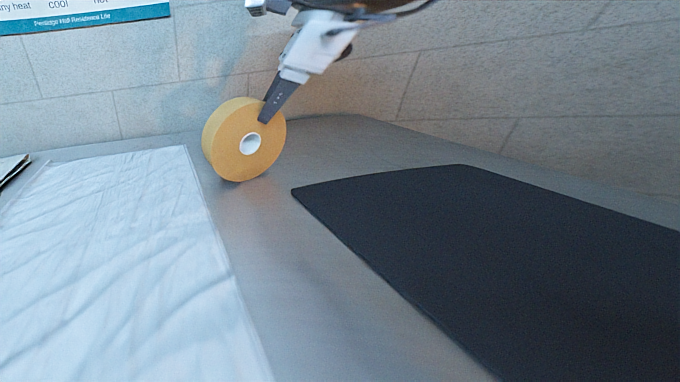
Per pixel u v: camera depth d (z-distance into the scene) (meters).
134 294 0.168
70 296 0.175
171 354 0.142
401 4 0.169
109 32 0.384
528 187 0.257
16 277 0.197
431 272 0.179
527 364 0.150
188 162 0.319
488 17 0.404
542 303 0.173
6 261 0.213
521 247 0.202
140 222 0.224
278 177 0.270
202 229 0.208
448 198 0.238
